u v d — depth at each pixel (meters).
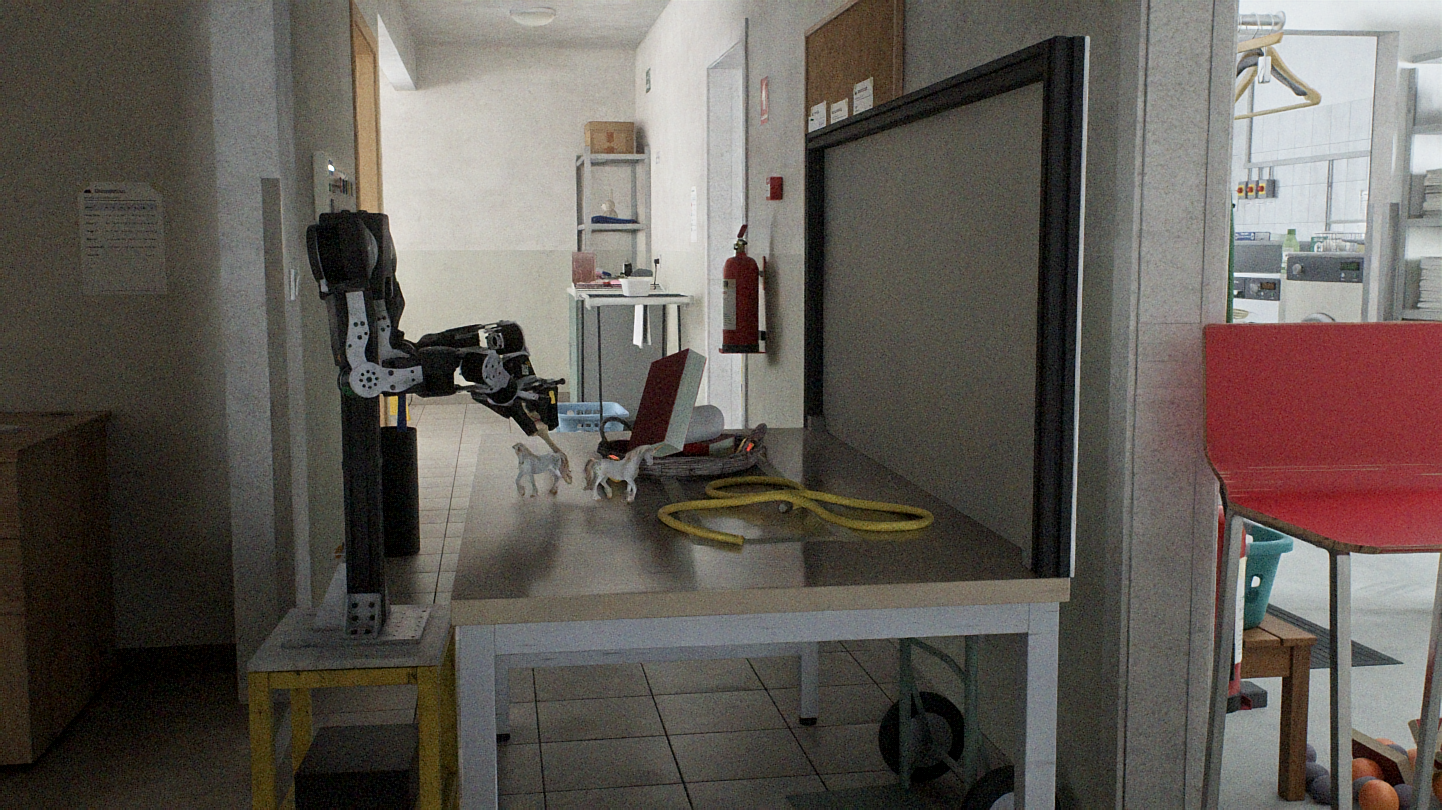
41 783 3.099
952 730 3.069
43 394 3.745
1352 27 5.768
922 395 2.534
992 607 1.866
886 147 2.750
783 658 4.002
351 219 2.328
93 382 3.761
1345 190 8.999
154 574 3.842
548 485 2.589
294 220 3.739
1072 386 1.837
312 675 2.397
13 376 3.728
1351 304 7.513
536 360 10.508
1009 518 2.094
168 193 3.738
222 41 3.437
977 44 3.110
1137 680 2.431
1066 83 1.800
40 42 3.648
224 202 3.479
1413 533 1.950
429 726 2.426
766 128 5.499
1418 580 4.933
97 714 3.550
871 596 1.830
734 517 2.280
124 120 3.701
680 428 2.604
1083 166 1.806
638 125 10.245
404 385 2.358
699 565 1.939
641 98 10.005
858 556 1.993
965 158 2.269
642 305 7.816
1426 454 2.315
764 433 2.770
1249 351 2.296
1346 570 1.966
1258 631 2.976
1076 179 1.806
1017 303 2.044
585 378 8.740
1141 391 2.372
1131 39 2.338
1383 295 5.930
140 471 3.806
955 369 2.340
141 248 3.741
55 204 3.697
